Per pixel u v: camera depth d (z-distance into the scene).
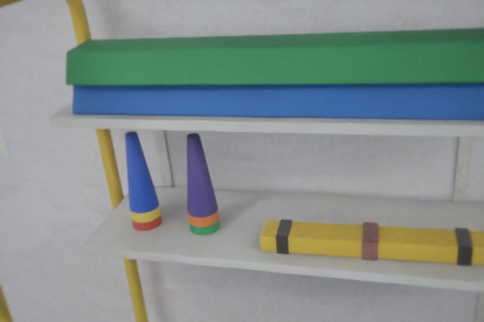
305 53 0.954
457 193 1.253
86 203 1.567
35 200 1.612
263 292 1.541
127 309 1.710
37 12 1.344
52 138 1.498
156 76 1.024
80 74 1.064
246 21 1.220
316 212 1.274
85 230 1.613
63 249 1.669
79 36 1.234
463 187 1.244
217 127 1.011
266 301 1.552
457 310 1.402
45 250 1.691
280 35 1.033
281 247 1.132
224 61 0.991
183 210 1.335
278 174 1.366
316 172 1.336
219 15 1.230
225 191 1.401
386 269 1.067
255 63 0.976
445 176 1.256
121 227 1.291
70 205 1.586
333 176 1.329
